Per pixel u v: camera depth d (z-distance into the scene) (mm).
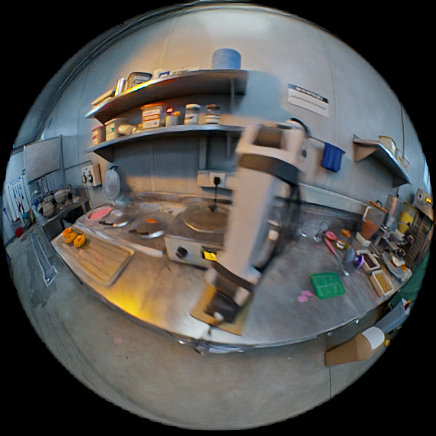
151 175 816
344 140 481
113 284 316
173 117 457
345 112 376
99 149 579
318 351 466
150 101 540
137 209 780
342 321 193
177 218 495
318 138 539
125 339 571
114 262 400
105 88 453
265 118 561
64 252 323
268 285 391
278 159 134
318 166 620
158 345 629
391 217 337
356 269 379
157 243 517
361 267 380
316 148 572
